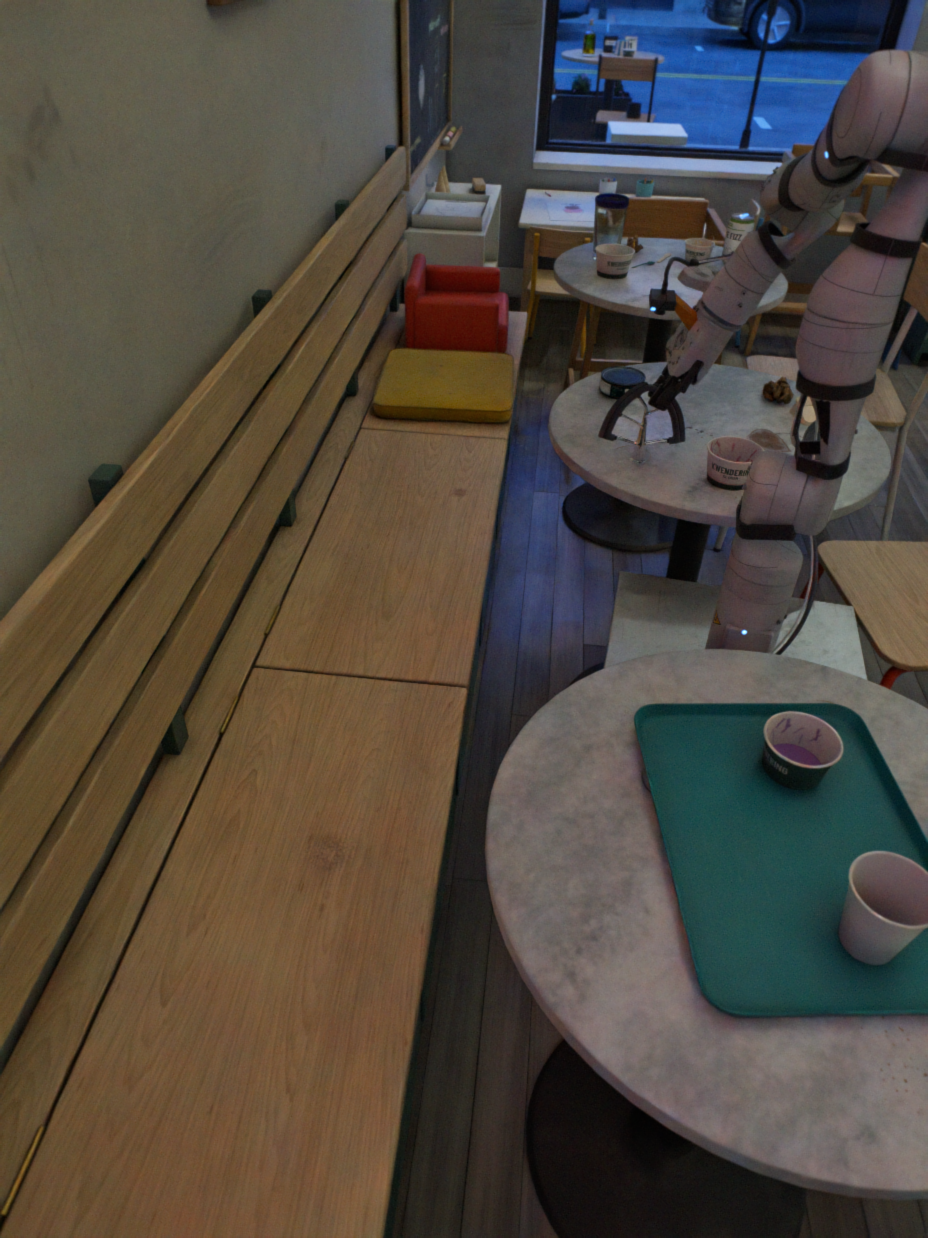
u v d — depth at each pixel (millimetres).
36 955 928
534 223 3523
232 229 1474
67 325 1000
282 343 1586
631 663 1072
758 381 1741
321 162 1970
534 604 2380
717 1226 1230
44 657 892
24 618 852
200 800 1268
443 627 1588
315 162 1923
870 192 3695
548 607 2371
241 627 1576
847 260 920
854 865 748
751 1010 728
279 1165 902
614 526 2643
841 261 927
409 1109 1221
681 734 974
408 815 1256
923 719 1007
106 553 1002
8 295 887
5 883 858
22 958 901
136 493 1063
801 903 809
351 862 1191
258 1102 949
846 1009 731
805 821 883
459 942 1592
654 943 779
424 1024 1473
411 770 1322
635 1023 722
